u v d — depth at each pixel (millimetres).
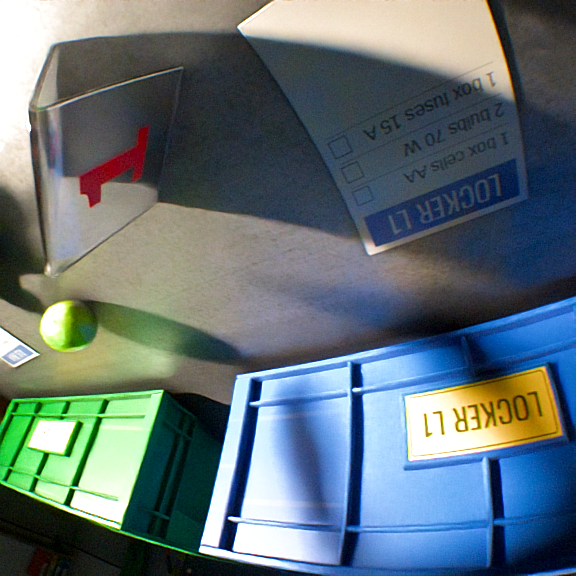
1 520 2760
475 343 171
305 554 182
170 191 202
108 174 151
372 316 217
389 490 169
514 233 124
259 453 260
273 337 274
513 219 119
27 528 2897
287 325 257
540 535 82
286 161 161
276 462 244
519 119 86
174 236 228
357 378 234
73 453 445
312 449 228
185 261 243
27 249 291
